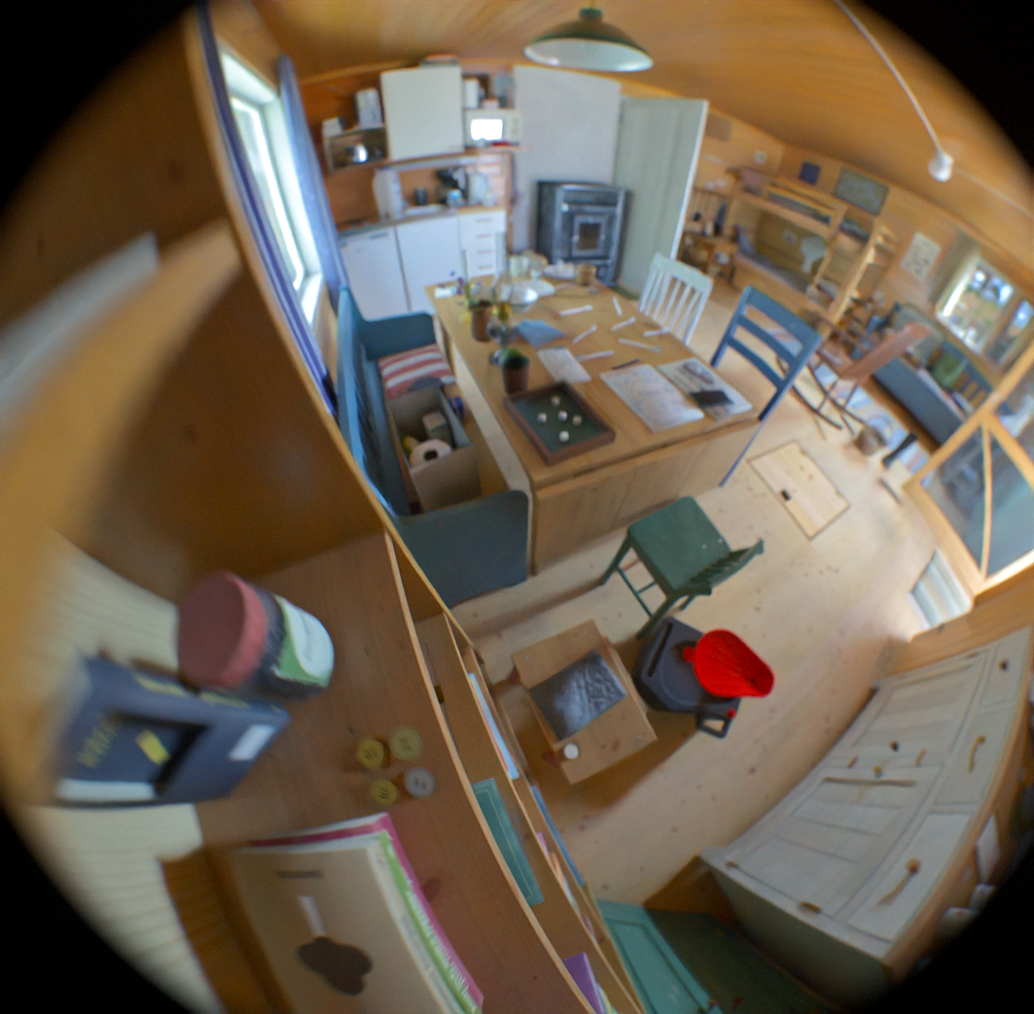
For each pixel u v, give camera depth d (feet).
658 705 3.304
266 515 0.751
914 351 7.060
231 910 0.324
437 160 6.290
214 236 0.246
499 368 3.179
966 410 5.488
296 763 0.625
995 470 3.216
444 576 3.425
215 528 0.690
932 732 1.618
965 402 5.622
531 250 9.817
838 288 8.508
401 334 4.814
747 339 8.918
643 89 5.598
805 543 4.895
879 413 7.484
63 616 0.347
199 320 0.357
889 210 5.557
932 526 5.029
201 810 0.481
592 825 2.852
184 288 0.198
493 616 4.262
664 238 8.072
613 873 2.495
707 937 1.534
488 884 0.504
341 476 0.779
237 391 0.488
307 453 0.679
